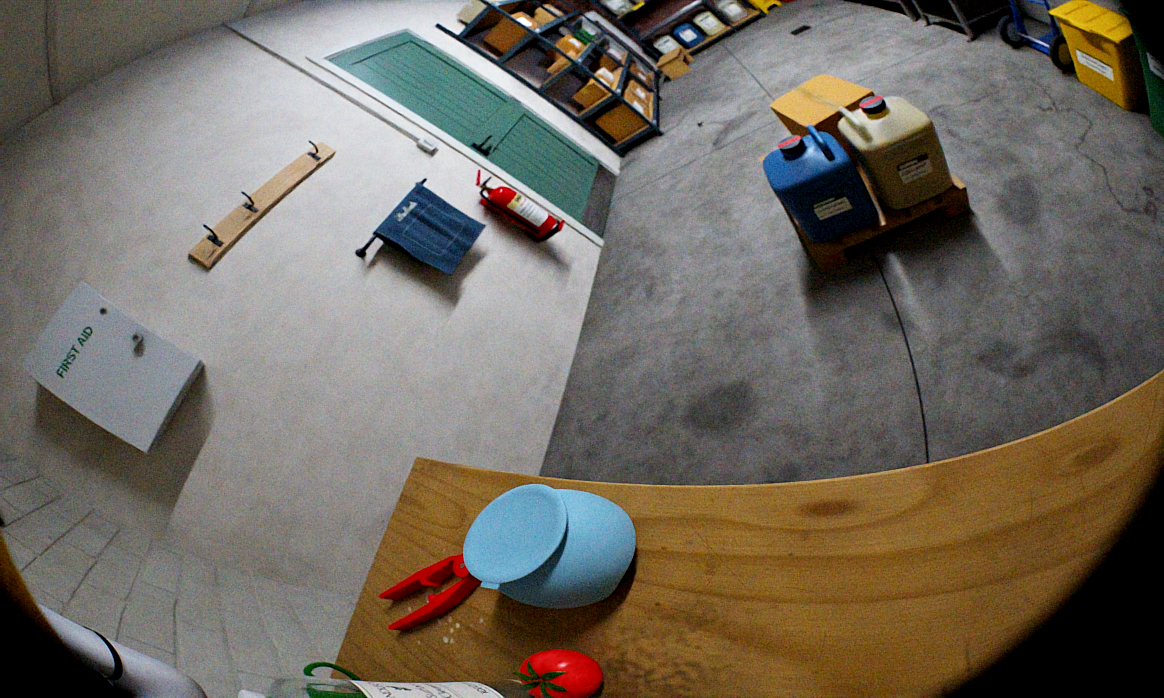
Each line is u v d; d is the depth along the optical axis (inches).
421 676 6.79
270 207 49.07
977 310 25.24
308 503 35.11
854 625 2.84
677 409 48.84
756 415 39.67
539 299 75.27
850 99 38.69
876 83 54.97
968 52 35.69
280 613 18.07
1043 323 17.56
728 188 73.68
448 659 7.37
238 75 51.31
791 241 53.15
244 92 51.40
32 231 22.84
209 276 39.98
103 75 32.00
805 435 33.29
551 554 7.00
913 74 47.17
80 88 28.81
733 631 4.50
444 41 96.35
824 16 86.99
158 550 17.84
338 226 55.32
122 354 25.49
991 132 29.99
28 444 14.18
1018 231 23.65
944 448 20.40
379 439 45.35
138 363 26.43
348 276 53.23
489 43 103.82
